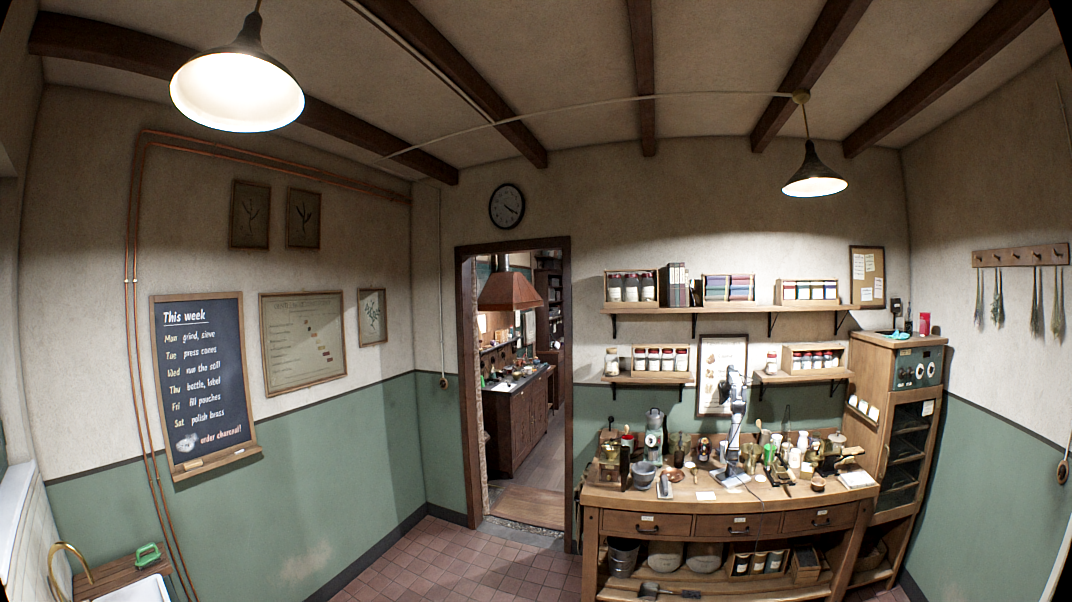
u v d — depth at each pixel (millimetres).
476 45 1218
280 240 1685
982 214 613
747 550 1634
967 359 783
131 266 796
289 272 1756
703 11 942
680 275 1941
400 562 2303
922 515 985
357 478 2214
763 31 948
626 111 1791
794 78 1084
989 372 574
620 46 1225
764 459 1700
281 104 598
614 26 1105
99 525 448
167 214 977
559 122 1957
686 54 1215
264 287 1584
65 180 376
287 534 1568
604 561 2109
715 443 2034
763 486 1496
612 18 1062
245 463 1378
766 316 1910
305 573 1632
